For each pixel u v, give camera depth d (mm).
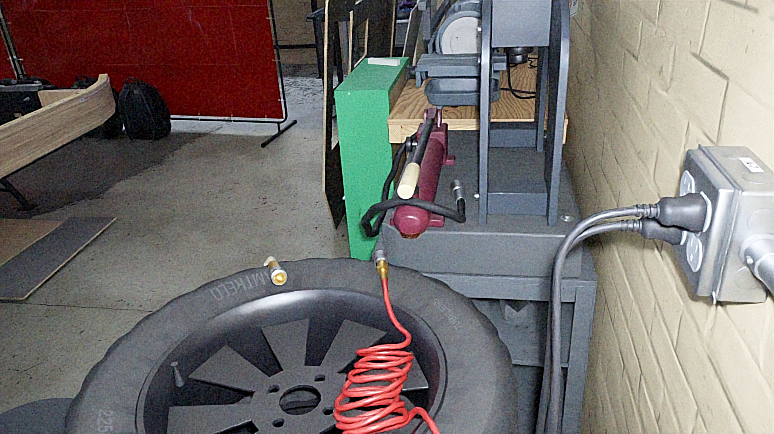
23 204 3563
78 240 3100
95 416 759
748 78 538
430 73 1631
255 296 1018
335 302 1018
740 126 553
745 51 546
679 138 734
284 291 1024
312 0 5843
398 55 6169
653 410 818
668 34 792
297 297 1021
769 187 454
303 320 1027
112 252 3023
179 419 836
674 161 752
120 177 3963
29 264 2898
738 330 546
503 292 1201
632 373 943
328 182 2772
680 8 743
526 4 1192
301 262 1077
